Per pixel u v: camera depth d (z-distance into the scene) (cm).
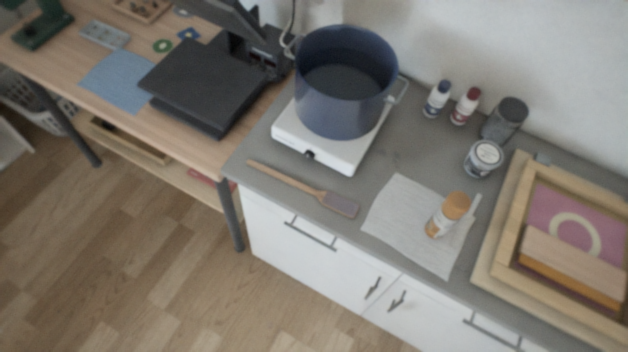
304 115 99.8
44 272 172.5
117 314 166.2
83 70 127.8
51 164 198.7
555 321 88.6
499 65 106.4
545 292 89.0
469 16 100.1
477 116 119.0
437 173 108.0
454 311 110.5
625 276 92.0
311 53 102.9
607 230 100.2
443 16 103.6
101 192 193.1
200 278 176.0
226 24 103.7
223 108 112.1
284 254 151.3
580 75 97.3
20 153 199.6
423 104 119.8
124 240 182.1
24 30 128.8
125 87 125.4
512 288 91.7
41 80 125.4
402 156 110.0
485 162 102.3
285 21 133.4
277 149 108.4
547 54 97.4
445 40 108.8
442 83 107.1
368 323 171.4
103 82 125.8
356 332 169.3
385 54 99.0
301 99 96.5
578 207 103.0
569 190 105.0
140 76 128.0
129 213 188.8
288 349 164.2
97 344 160.0
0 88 192.7
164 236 184.4
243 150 107.5
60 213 186.3
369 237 97.6
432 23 106.8
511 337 104.8
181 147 115.9
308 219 100.1
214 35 139.5
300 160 107.1
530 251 93.6
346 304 162.9
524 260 93.0
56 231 181.9
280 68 121.8
